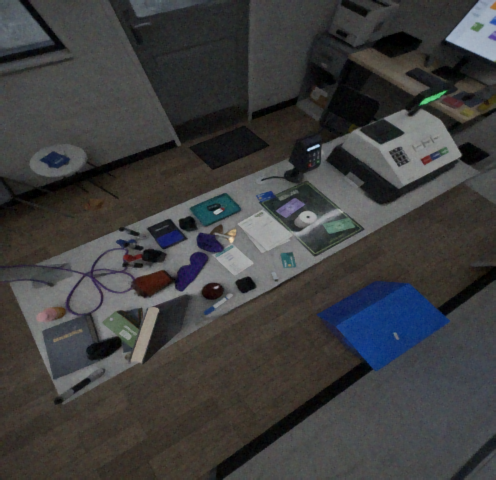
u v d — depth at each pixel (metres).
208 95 1.697
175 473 1.130
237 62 1.559
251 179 0.826
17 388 1.263
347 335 1.126
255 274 0.676
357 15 1.399
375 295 1.299
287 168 0.851
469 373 0.940
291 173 0.808
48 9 0.908
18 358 1.324
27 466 1.129
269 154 2.034
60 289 0.646
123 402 1.247
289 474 0.912
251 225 0.733
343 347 1.386
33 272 0.614
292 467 0.935
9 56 1.006
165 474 1.127
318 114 2.175
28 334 1.379
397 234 1.721
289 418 1.213
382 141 0.641
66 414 1.219
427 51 1.499
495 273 1.553
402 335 1.132
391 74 1.404
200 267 0.671
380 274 1.586
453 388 0.912
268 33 1.465
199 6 1.152
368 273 1.587
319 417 1.118
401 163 0.661
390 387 1.075
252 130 2.158
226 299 0.628
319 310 1.475
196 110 1.775
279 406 1.254
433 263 1.629
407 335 1.133
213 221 0.725
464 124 1.615
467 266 1.624
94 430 1.193
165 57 1.301
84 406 1.236
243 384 1.294
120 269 0.674
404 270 1.602
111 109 1.425
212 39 1.330
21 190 1.666
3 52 1.004
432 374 1.026
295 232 0.738
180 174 1.918
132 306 0.631
